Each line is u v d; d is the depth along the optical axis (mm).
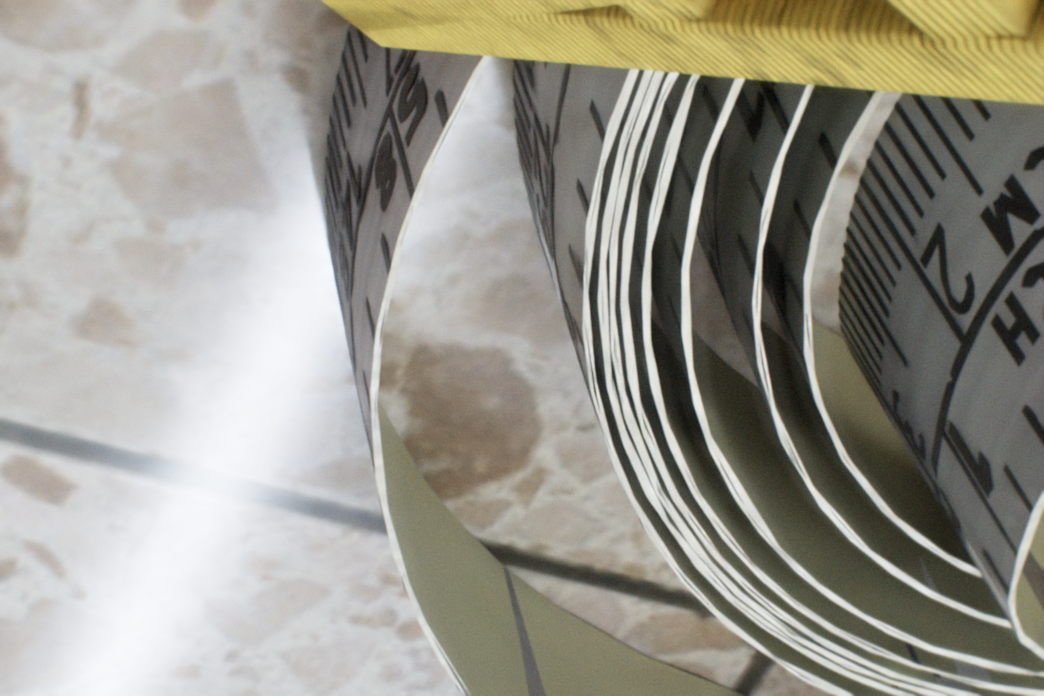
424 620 103
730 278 100
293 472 116
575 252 95
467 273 111
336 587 121
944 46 61
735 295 100
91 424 113
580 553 123
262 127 105
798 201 96
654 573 124
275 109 104
